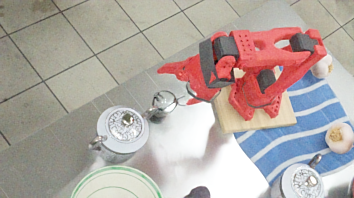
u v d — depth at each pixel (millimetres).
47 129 977
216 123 1110
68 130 990
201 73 913
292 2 2521
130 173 906
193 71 922
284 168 1118
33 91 1866
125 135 941
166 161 1032
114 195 919
